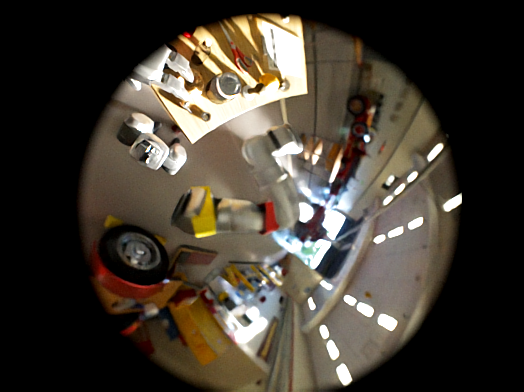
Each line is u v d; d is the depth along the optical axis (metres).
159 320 1.142
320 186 6.896
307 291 10.910
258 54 0.171
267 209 0.194
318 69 1.070
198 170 1.020
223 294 3.493
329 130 3.157
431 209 1.566
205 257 1.714
